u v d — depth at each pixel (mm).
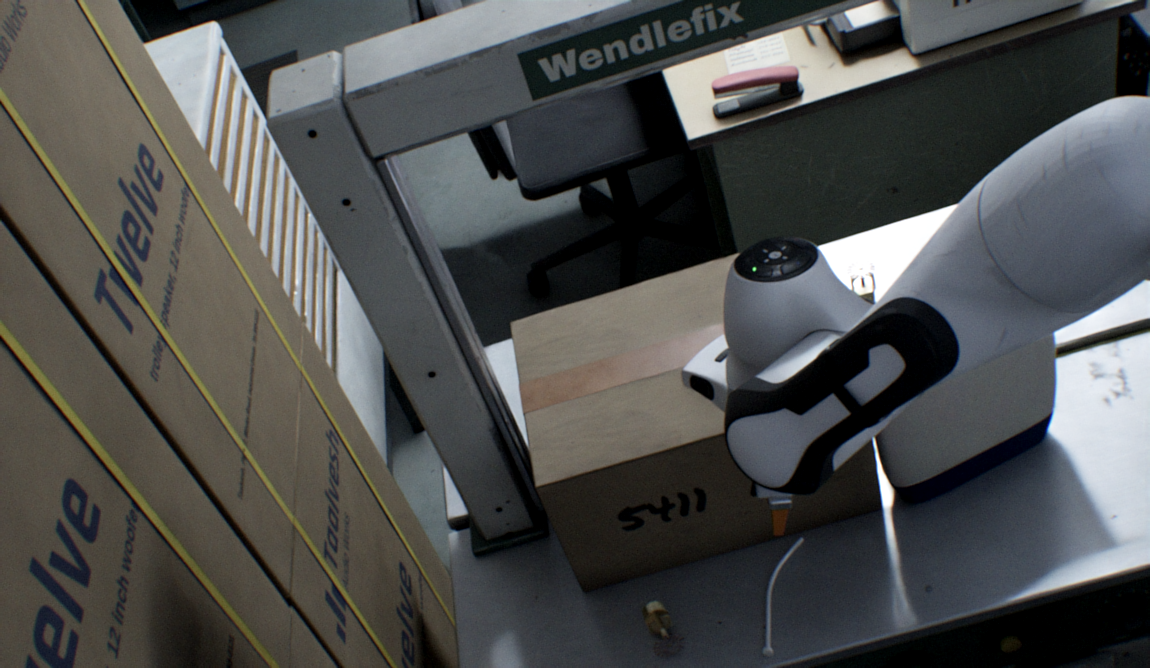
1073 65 2046
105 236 1169
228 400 1354
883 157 2121
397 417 2864
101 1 1326
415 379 1331
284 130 1110
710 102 2069
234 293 1470
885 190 2169
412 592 1856
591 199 3111
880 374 836
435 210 3406
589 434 1342
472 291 3113
